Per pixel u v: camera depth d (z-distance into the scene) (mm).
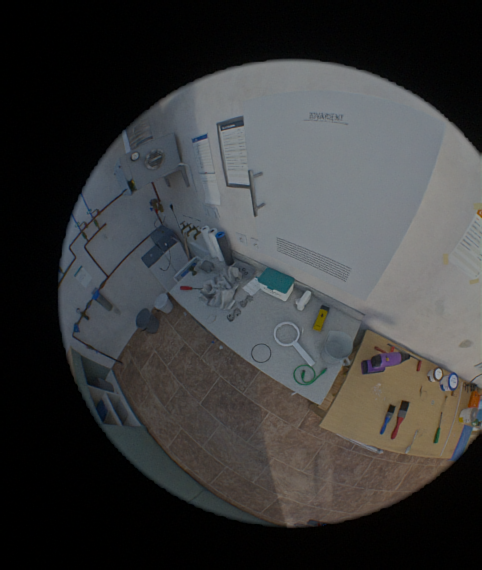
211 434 1088
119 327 1292
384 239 303
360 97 110
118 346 1302
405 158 162
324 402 1243
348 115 150
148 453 584
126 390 1134
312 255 463
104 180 515
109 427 423
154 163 465
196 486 587
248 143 274
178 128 423
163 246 1273
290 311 884
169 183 850
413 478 612
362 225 311
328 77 145
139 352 1470
